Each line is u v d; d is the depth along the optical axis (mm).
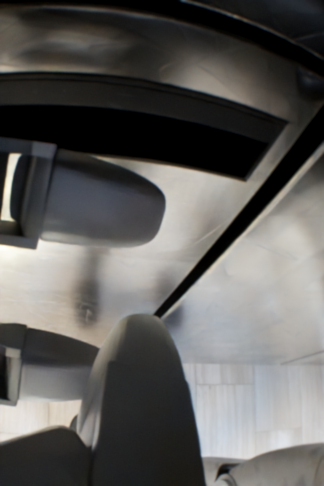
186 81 86
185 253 218
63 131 132
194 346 507
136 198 67
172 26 64
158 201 70
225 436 762
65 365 96
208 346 504
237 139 133
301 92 75
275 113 90
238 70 75
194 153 134
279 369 818
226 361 637
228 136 135
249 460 362
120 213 68
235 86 83
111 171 64
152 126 137
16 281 279
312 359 602
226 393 791
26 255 232
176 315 356
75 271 257
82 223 68
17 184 74
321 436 771
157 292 293
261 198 158
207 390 791
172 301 333
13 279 275
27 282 281
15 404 104
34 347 95
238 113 95
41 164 60
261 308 315
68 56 80
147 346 55
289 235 175
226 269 236
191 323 384
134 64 82
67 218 67
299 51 67
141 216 70
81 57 80
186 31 65
